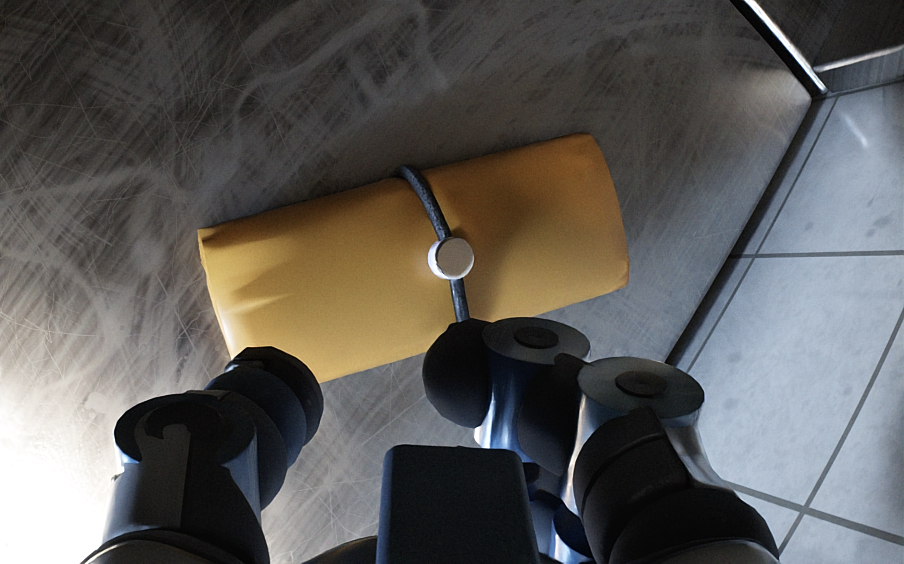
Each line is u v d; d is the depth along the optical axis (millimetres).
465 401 155
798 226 327
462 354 156
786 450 250
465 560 66
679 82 329
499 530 70
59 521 247
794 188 348
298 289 234
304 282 235
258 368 170
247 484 138
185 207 264
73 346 251
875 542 194
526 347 153
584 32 314
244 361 172
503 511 73
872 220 285
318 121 279
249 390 159
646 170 323
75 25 251
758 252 341
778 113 348
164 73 261
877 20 327
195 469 126
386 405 286
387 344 249
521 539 69
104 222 255
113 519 116
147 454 130
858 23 341
